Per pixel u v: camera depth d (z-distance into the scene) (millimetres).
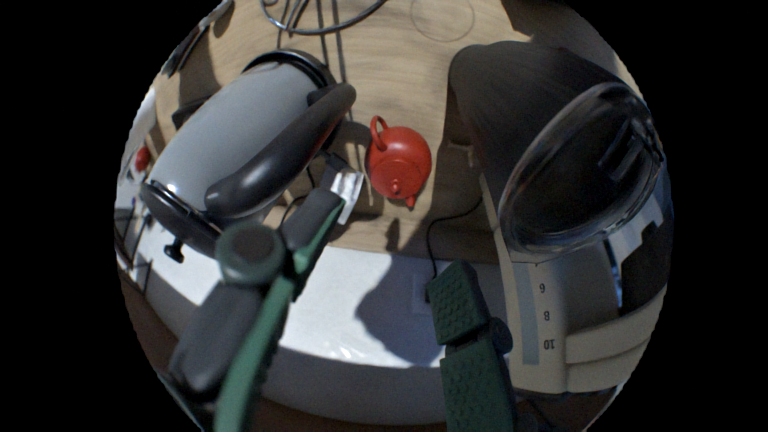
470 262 389
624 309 52
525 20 73
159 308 168
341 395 220
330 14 99
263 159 62
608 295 104
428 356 278
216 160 76
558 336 89
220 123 76
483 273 385
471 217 391
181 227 61
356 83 177
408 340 292
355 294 329
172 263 255
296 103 133
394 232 395
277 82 113
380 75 168
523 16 69
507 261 183
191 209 62
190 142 60
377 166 192
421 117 213
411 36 125
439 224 424
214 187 66
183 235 68
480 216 384
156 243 257
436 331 68
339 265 356
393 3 92
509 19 81
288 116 127
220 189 61
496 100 54
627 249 553
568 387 54
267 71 108
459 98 103
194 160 62
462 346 57
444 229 417
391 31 122
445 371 51
